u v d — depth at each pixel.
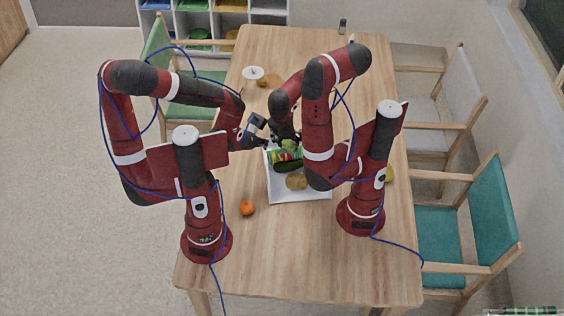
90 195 2.789
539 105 2.138
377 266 1.669
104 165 2.968
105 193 2.805
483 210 1.902
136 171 1.438
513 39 2.564
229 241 1.719
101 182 2.866
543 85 2.256
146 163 1.471
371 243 1.740
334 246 1.729
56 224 2.624
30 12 4.041
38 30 4.159
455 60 2.539
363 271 1.654
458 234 2.131
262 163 2.017
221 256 1.677
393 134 1.434
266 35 2.732
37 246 2.508
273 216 1.822
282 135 1.829
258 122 1.695
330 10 3.727
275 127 1.747
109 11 4.387
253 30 2.769
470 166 3.028
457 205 2.244
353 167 1.554
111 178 2.892
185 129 1.299
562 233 1.842
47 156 3.009
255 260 1.680
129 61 1.233
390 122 1.382
